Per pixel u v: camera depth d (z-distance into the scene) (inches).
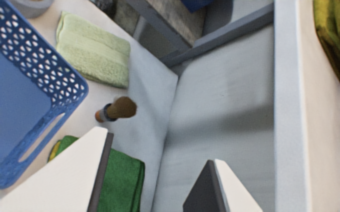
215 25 33.03
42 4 20.34
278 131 7.08
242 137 22.74
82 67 22.38
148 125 27.65
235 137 23.20
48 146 20.15
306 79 7.55
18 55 18.61
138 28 48.37
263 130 21.74
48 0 20.77
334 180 7.34
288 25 8.58
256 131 22.12
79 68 22.28
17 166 15.31
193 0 31.26
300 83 7.34
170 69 35.11
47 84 19.70
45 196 2.06
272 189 19.07
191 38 31.66
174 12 30.36
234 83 26.30
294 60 7.80
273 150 20.38
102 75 23.69
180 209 23.49
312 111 7.30
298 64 7.66
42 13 21.79
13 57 18.87
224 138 23.93
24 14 20.40
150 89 29.00
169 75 31.78
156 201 25.79
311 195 5.95
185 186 24.31
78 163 2.45
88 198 2.18
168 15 29.45
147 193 25.67
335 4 9.72
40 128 18.17
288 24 8.60
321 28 9.32
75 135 21.82
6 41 18.00
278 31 8.74
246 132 22.71
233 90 25.95
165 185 25.99
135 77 27.84
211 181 3.01
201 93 28.82
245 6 30.88
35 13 20.72
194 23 32.82
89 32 23.52
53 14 22.84
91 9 25.78
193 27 32.47
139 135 26.51
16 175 14.28
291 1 8.99
